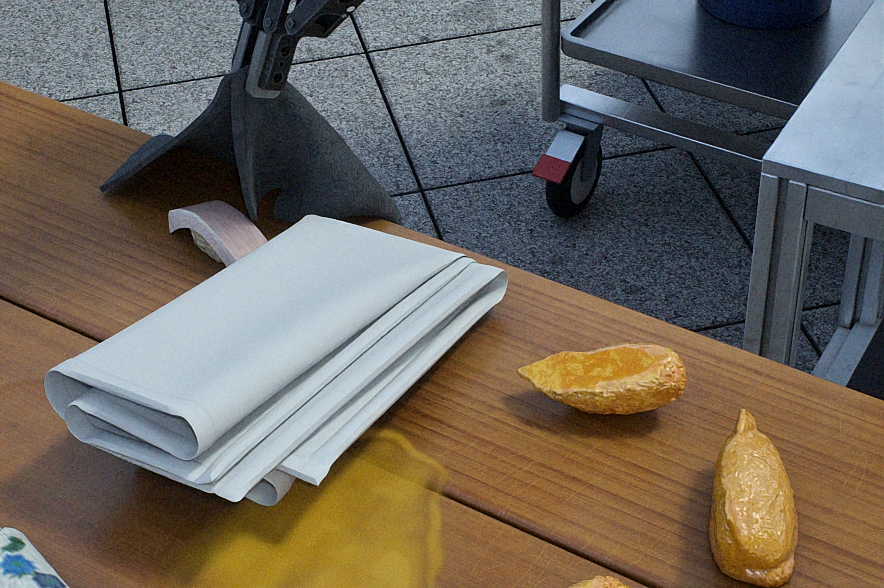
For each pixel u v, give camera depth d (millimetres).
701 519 784
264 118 948
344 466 822
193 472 753
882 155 1336
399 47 2639
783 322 1434
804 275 1431
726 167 2332
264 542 784
